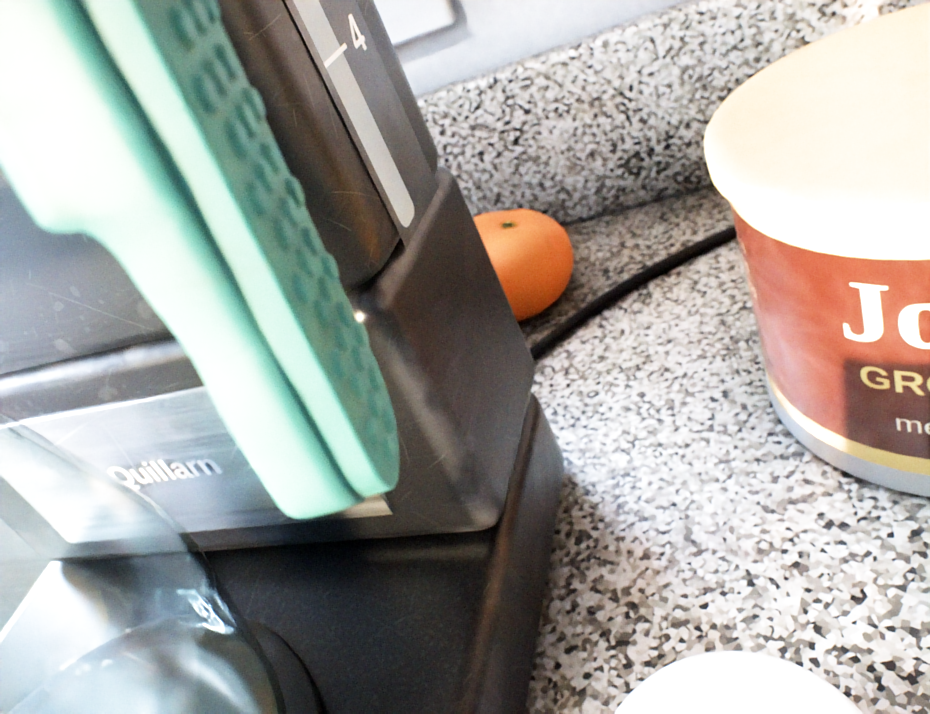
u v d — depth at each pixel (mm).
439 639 209
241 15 153
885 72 235
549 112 426
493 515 227
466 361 222
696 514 264
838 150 209
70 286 202
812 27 377
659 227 425
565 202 458
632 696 152
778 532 246
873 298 202
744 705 142
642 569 255
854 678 203
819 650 212
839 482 252
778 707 140
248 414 66
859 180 194
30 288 205
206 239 56
